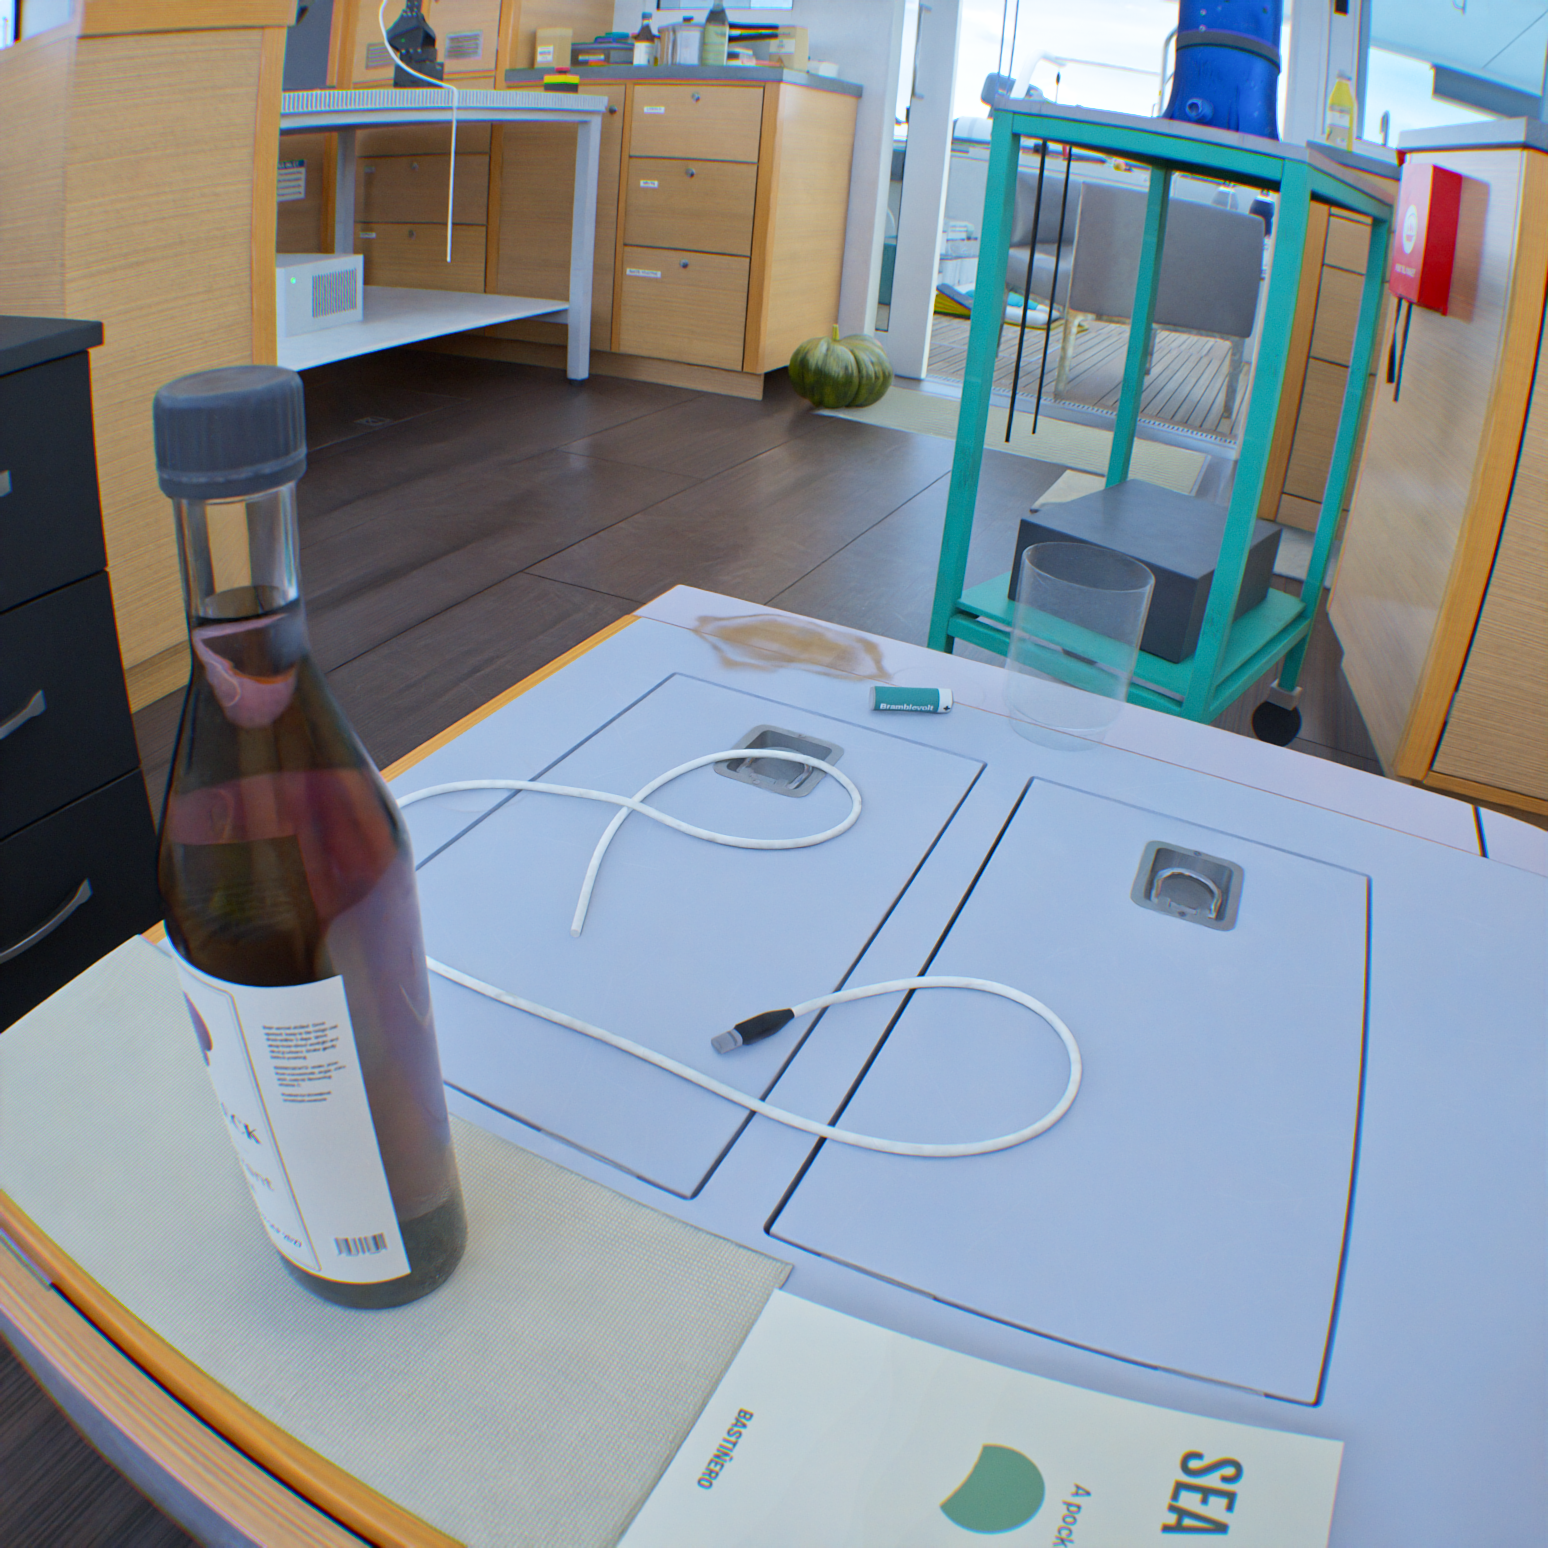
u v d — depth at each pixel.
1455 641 1.226
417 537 2.008
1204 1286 0.340
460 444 2.563
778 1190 0.376
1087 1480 0.261
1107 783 0.638
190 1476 0.260
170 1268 0.306
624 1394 0.296
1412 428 1.427
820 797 0.603
